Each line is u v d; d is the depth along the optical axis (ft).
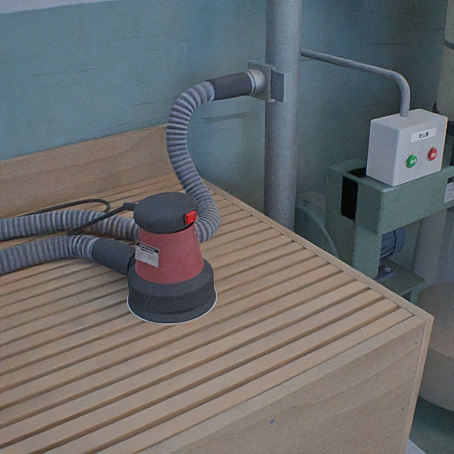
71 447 1.944
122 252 2.760
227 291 2.769
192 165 3.371
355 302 2.667
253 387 2.198
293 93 3.632
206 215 3.210
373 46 4.820
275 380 2.229
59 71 3.472
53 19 3.327
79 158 3.633
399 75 3.525
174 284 2.511
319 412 2.334
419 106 5.446
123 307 2.665
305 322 2.545
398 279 4.686
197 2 3.794
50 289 2.809
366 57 4.824
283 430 2.242
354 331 2.484
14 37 3.245
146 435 1.993
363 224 3.723
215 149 4.339
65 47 3.434
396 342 2.457
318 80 4.631
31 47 3.322
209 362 2.327
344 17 4.528
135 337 2.480
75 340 2.457
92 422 2.047
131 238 3.164
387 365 2.491
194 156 4.261
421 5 4.951
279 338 2.453
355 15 4.582
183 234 2.469
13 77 3.332
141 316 2.580
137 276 2.574
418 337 2.549
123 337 2.474
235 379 2.238
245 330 2.505
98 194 3.757
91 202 3.653
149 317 2.559
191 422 2.046
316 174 5.024
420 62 5.221
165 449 1.938
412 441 5.146
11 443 1.979
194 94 3.314
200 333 2.492
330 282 2.817
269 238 3.229
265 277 2.867
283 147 3.777
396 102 5.243
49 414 2.079
